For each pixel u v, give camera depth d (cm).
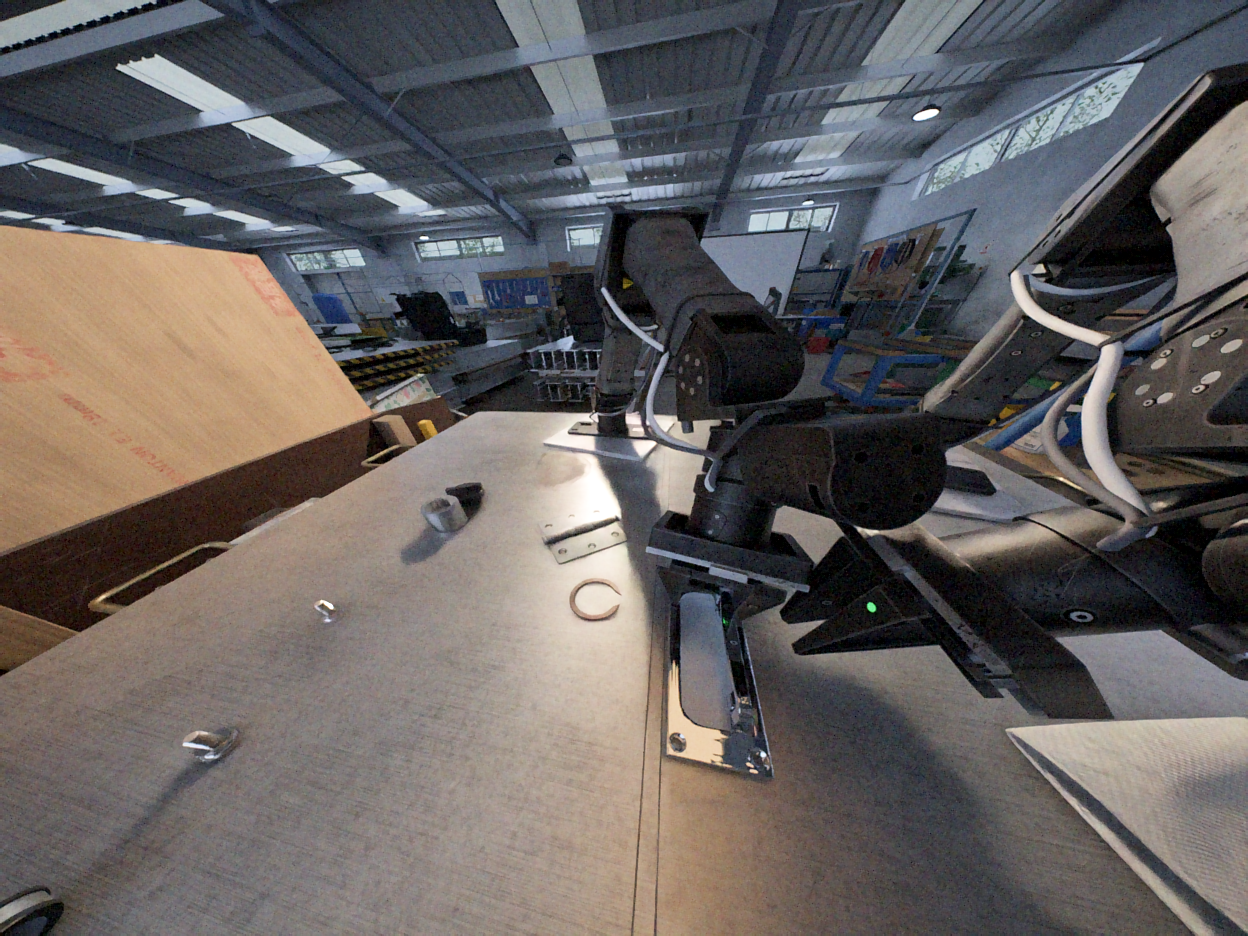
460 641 26.6
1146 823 15.1
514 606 29.5
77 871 16.1
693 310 20.2
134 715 22.4
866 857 15.6
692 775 18.5
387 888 15.3
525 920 14.3
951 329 588.9
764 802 17.4
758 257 354.0
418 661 25.2
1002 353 29.9
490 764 19.3
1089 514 12.6
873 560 15.3
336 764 19.6
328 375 82.7
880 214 826.8
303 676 24.5
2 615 31.1
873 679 22.8
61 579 36.5
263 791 18.6
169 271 56.8
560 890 15.0
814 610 20.0
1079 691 10.8
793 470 14.1
